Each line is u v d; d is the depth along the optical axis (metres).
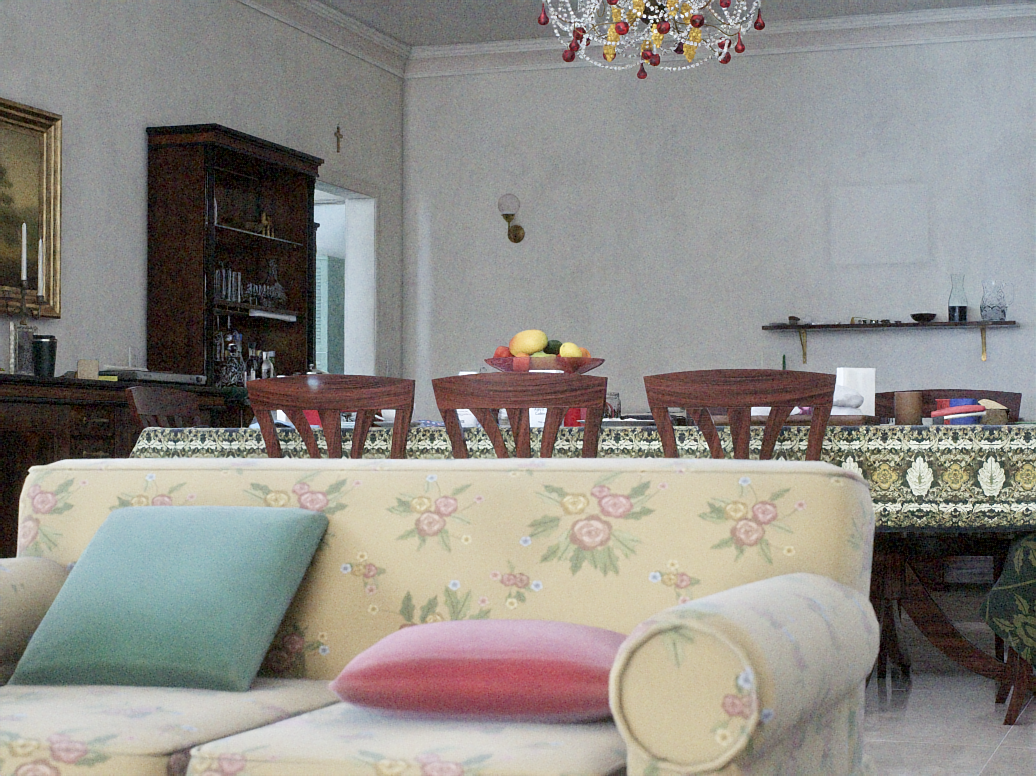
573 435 5.403
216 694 2.345
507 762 1.907
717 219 10.631
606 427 5.387
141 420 6.166
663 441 5.103
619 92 10.834
